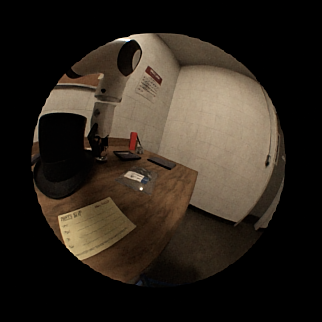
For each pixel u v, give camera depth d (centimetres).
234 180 55.8
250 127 33.6
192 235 49.0
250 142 37.9
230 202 56.7
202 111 70.1
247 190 41.2
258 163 30.9
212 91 52.6
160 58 30.3
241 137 45.9
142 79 41.1
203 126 73.9
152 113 74.6
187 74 61.7
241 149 48.2
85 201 7.6
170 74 58.9
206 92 58.3
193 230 56.0
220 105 53.4
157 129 93.8
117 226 6.8
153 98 64.2
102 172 18.1
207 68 35.7
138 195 15.1
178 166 43.2
